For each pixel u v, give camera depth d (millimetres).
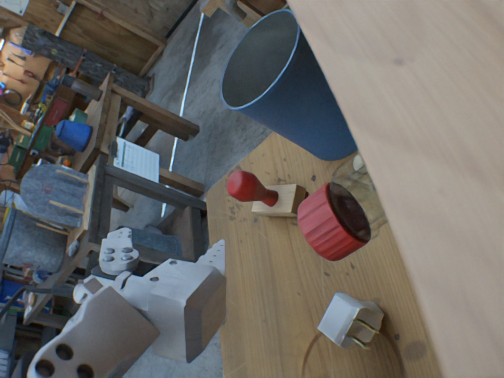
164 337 169
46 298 1942
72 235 1719
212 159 2440
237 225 469
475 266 56
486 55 66
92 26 3934
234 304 423
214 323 185
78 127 2005
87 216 1637
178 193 2147
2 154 2094
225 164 2298
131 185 1966
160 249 1976
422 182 70
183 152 2809
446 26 76
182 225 2140
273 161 458
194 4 3954
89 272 2247
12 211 1675
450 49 73
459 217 62
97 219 1642
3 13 3524
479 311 53
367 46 94
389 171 77
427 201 68
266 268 404
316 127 333
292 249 385
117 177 1904
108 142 2076
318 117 324
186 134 2833
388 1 93
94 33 4006
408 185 72
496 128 61
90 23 3900
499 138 60
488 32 67
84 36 4009
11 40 3747
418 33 81
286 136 357
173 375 1982
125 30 4053
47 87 3569
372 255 310
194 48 3434
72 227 1742
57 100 3794
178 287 174
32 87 4288
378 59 89
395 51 86
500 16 65
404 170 74
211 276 189
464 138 65
